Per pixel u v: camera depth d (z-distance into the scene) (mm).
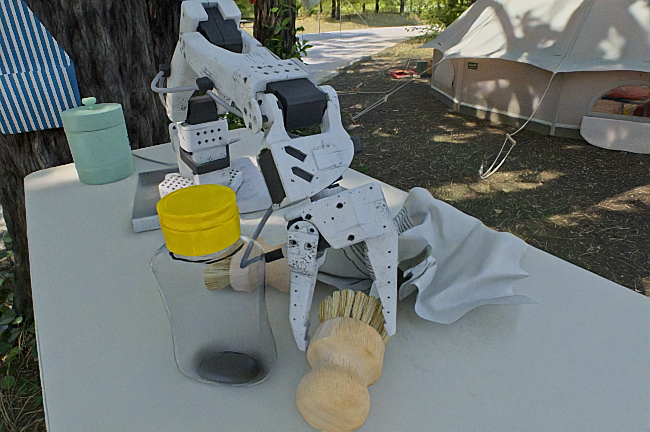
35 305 369
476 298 352
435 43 4311
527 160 2654
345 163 273
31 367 1182
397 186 2331
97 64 971
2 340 1276
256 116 257
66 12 887
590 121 2934
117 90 1020
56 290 389
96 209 555
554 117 3069
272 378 288
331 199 255
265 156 262
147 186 572
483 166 2578
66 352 314
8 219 1189
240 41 358
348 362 246
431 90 4726
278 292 378
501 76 3396
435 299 343
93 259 438
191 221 221
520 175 2425
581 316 331
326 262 377
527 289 367
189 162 472
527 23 3282
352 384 230
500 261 331
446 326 329
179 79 400
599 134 2912
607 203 2047
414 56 8545
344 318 268
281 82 280
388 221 257
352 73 6483
